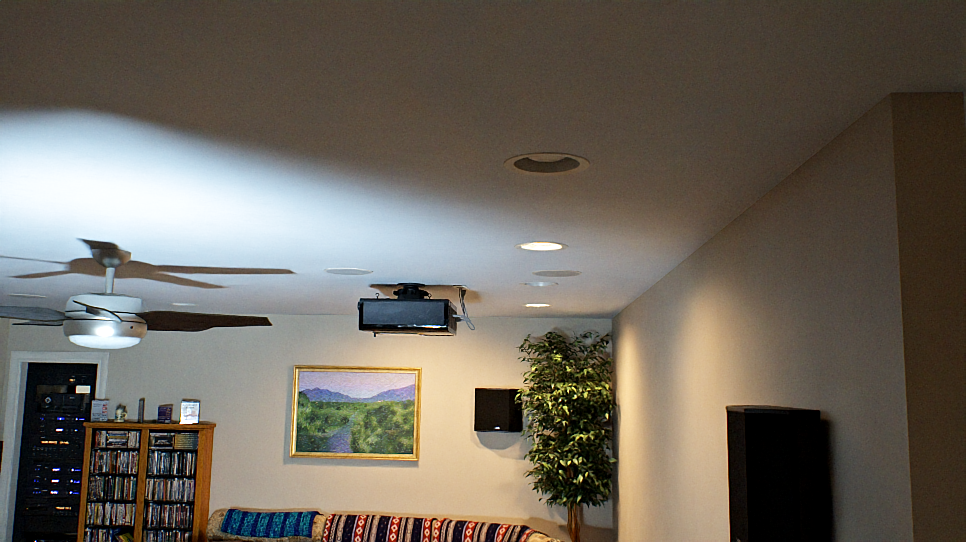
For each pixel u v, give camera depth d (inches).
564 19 45.50
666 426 147.59
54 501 257.35
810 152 70.32
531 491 246.93
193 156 75.20
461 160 74.90
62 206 98.67
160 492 246.28
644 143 68.59
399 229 109.67
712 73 52.96
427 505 248.31
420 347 254.90
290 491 251.47
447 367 253.53
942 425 52.66
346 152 72.95
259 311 249.09
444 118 63.02
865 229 59.81
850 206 62.69
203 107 61.48
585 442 226.65
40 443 261.59
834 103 58.12
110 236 119.38
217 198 92.69
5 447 258.30
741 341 95.08
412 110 61.29
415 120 63.63
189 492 245.62
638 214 97.20
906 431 52.96
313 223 106.54
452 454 249.88
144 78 55.71
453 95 57.92
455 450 249.99
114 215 103.64
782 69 52.09
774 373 81.99
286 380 256.16
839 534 64.30
